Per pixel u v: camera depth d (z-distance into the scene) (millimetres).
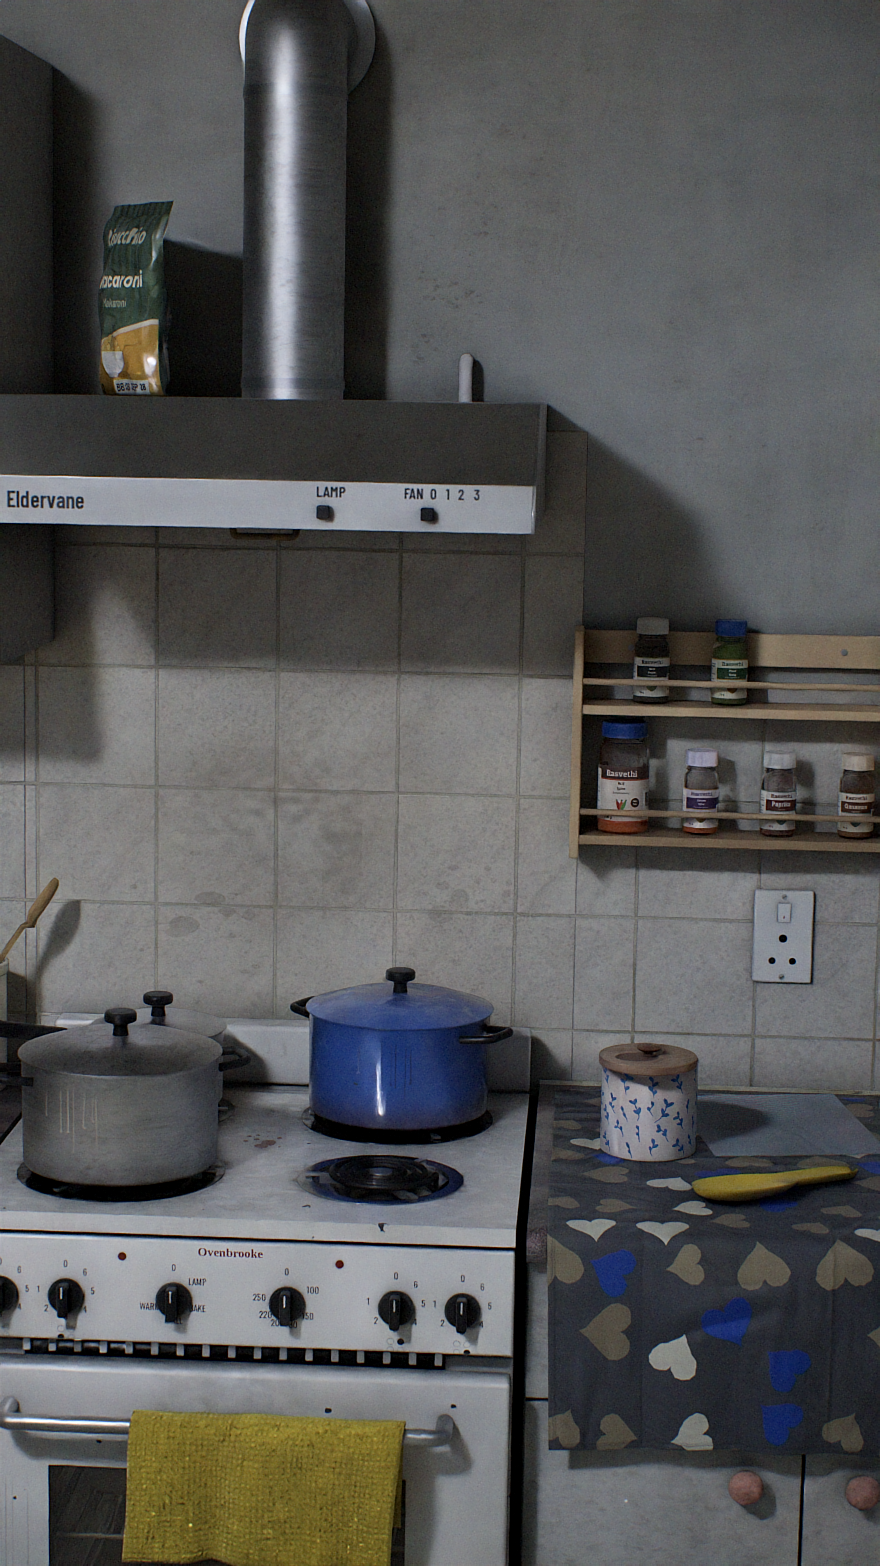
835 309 3169
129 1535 2716
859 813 3190
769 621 3229
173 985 3342
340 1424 2697
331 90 3008
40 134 3119
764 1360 2737
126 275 2989
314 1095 3092
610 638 3222
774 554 3217
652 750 3262
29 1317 2776
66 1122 2800
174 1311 2741
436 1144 3033
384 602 3254
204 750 3295
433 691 3267
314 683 3274
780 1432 2742
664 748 3260
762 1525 2800
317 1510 2698
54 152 3197
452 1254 2738
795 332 3176
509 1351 2750
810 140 3142
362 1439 2686
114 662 3285
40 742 3306
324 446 2803
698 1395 2749
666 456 3207
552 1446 2763
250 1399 2752
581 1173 2944
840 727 3244
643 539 3224
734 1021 3306
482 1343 2751
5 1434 2774
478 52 3150
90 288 3218
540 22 3140
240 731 3289
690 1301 2735
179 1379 2753
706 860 3278
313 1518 2701
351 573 3251
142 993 3346
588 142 3157
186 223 3200
